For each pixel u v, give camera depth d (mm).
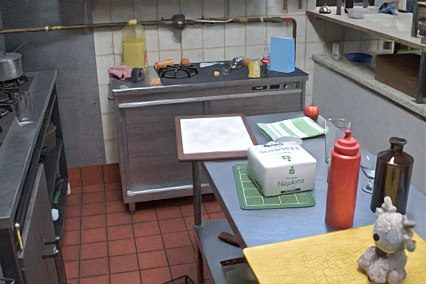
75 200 3228
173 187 3040
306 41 3434
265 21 3256
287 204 1349
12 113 2204
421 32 2175
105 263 2562
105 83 3208
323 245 1139
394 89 2576
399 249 960
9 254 1327
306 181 1404
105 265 2545
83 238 2792
